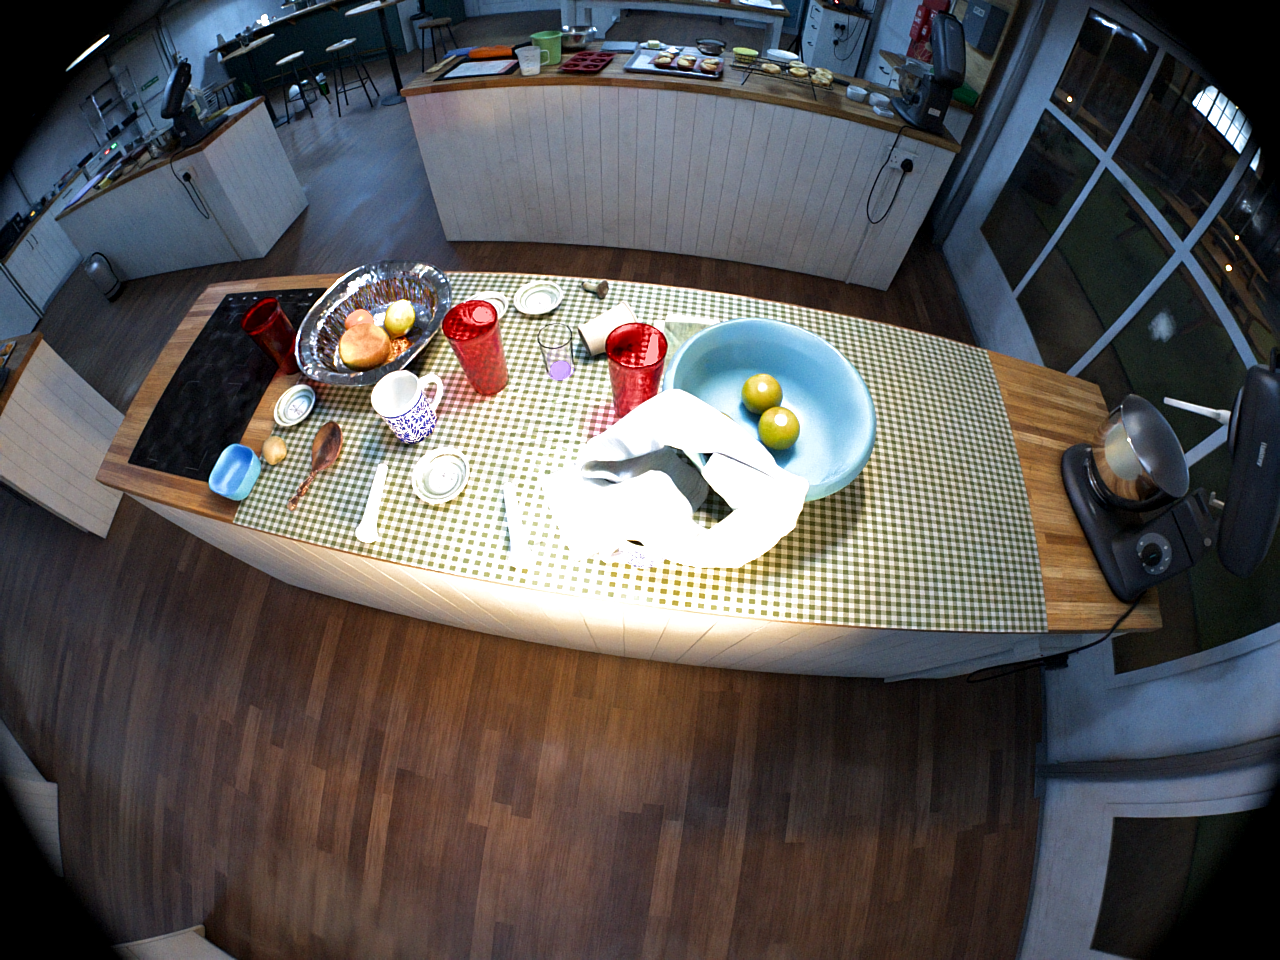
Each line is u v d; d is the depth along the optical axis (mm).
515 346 864
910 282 2382
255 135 1974
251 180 2095
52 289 2497
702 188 1992
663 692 1448
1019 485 767
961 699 1421
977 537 718
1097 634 731
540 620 1043
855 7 3033
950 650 908
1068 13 975
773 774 1332
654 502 618
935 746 1352
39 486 1111
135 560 1513
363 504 715
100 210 1796
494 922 1085
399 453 758
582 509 669
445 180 2044
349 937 990
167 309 2262
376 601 1334
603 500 668
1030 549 709
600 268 2292
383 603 1339
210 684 1332
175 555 1546
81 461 1365
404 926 1043
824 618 658
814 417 787
